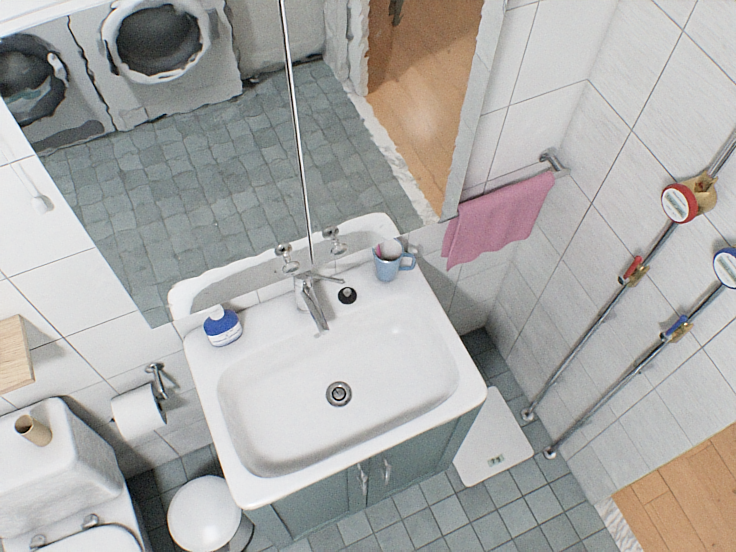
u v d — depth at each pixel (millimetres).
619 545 2031
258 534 2036
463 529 2053
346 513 1924
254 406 1523
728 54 983
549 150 1507
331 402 1537
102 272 1177
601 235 1496
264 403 1531
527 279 1933
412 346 1601
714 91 1041
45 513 1558
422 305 1530
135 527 1658
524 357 2168
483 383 1424
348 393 1550
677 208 1112
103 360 1434
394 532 2045
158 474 2125
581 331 1745
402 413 1523
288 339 1483
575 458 2081
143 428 1533
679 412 1456
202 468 2137
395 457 1578
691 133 1125
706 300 1181
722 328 1227
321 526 1905
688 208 1088
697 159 1134
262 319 1496
